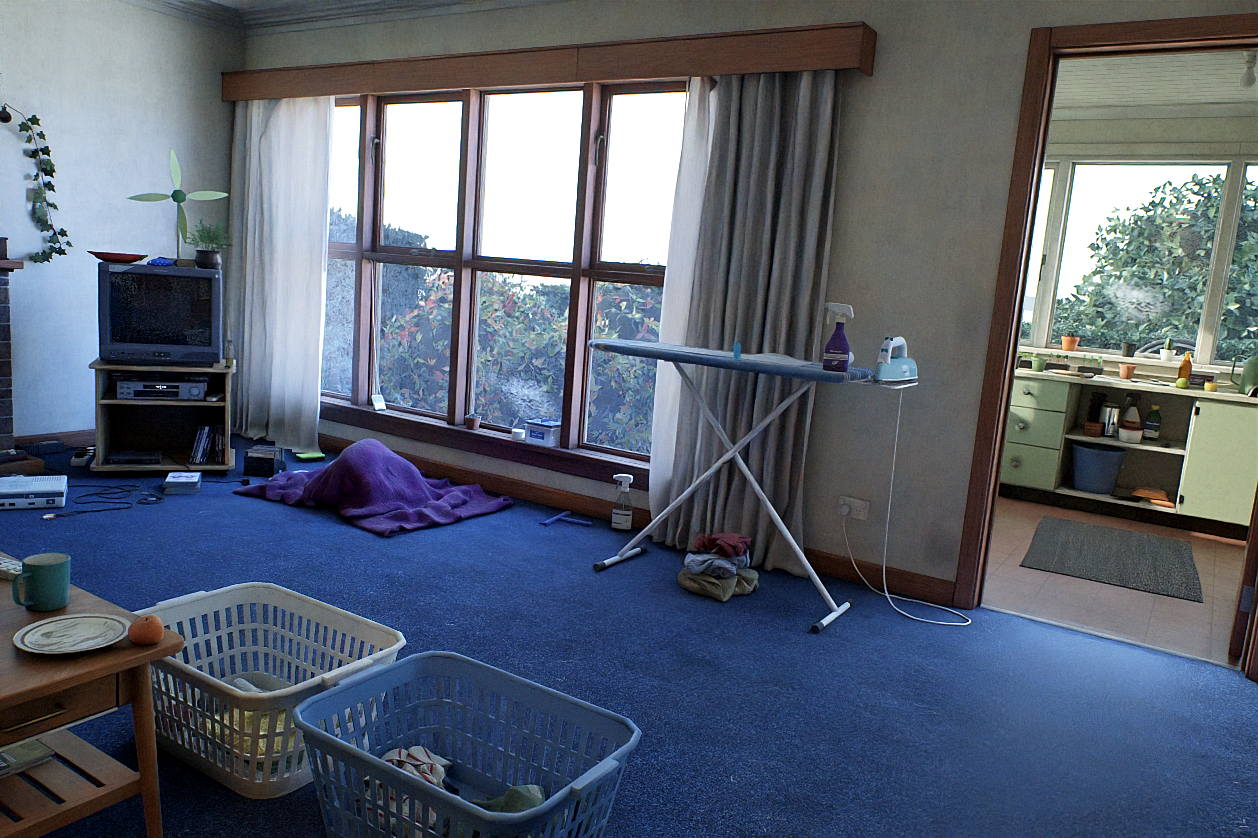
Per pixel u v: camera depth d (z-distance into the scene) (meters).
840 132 3.593
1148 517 5.128
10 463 4.298
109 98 4.866
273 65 5.347
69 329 4.870
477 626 2.968
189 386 4.468
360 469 4.122
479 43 4.515
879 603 3.479
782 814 2.049
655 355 3.363
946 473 3.493
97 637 1.667
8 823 1.560
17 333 4.663
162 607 2.255
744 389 3.843
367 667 2.029
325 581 3.265
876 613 3.369
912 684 2.782
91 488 4.212
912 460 3.558
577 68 4.038
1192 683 2.951
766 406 3.754
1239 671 3.082
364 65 4.736
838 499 3.734
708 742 2.341
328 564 3.443
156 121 5.091
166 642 1.680
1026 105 3.215
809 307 3.620
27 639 1.619
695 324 3.888
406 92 4.831
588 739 2.310
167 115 5.137
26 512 3.787
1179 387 4.960
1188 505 4.959
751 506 3.795
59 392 4.874
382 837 1.853
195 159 5.311
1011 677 2.890
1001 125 3.279
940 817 2.085
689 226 3.865
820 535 3.789
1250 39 2.879
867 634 3.157
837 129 3.502
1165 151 5.247
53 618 1.706
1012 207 3.269
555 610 3.157
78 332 4.910
